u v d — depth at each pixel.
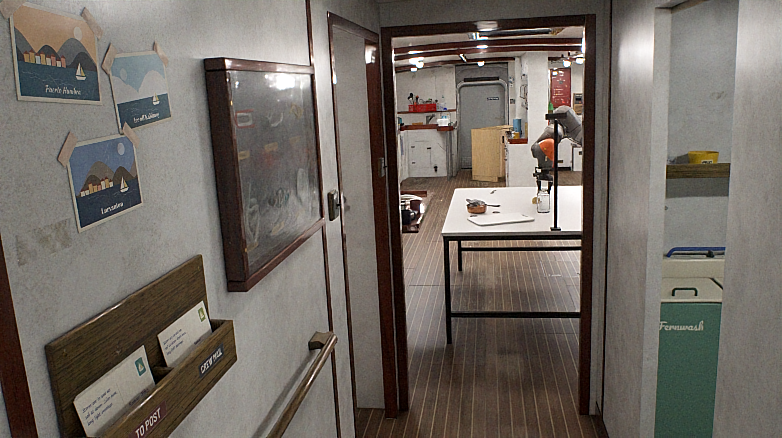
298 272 1.585
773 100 0.952
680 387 2.573
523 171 8.065
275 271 1.415
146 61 0.885
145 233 0.879
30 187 0.656
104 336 0.763
